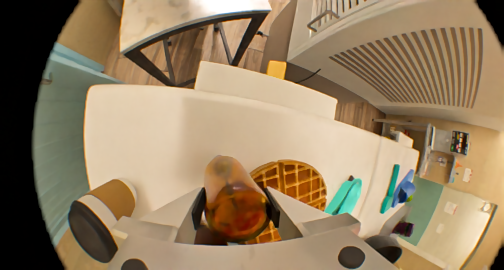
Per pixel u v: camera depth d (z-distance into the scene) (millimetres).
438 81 237
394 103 597
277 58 615
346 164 279
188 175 162
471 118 504
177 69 762
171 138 146
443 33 88
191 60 789
